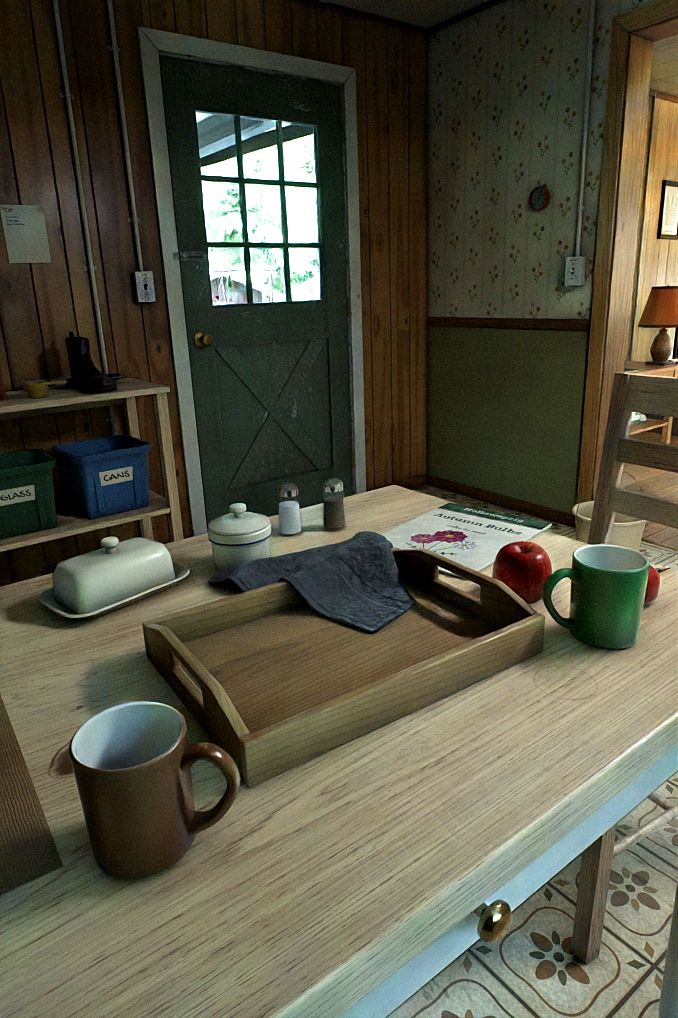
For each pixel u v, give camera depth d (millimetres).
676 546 2938
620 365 2980
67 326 2595
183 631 754
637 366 4593
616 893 1281
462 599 808
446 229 3457
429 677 632
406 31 3197
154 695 675
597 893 1102
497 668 688
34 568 2735
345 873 460
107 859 455
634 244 2832
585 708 628
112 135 2530
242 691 661
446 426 3772
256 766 540
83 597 832
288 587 821
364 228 3318
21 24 2271
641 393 1361
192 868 468
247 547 939
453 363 3624
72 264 2553
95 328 2660
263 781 548
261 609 807
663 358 4589
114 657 750
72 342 2408
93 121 2479
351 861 469
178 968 397
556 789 529
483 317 3389
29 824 511
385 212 3372
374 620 784
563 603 835
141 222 2670
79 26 2377
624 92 2578
